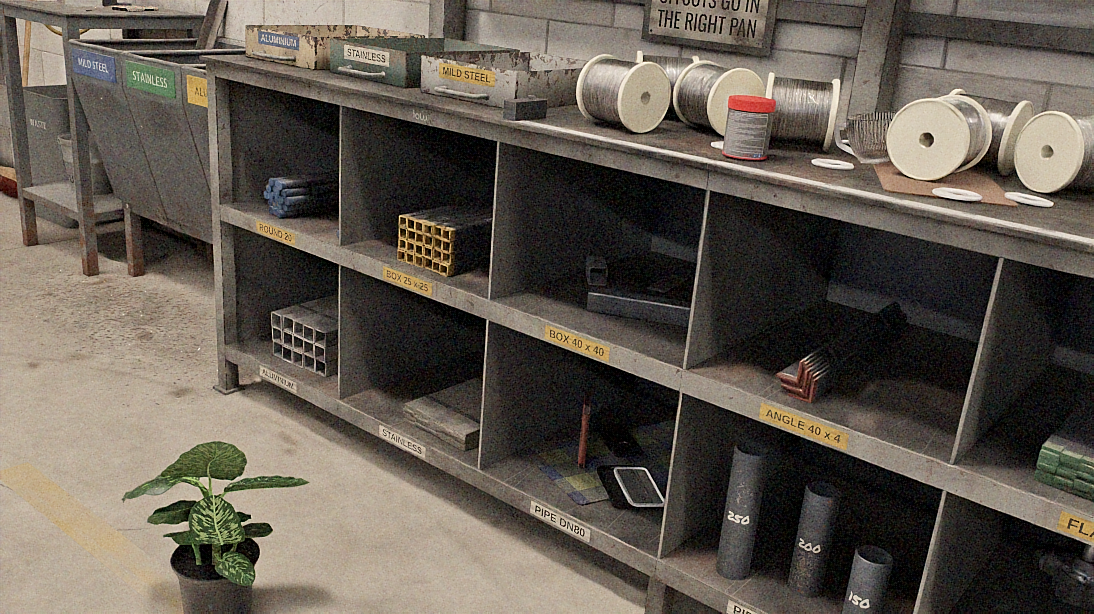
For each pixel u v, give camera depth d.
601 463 2.118
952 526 1.527
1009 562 1.881
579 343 1.799
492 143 2.494
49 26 3.680
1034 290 1.528
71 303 3.146
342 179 2.142
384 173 2.234
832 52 2.081
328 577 1.898
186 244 3.832
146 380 2.657
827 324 1.952
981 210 1.360
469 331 2.626
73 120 3.221
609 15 2.411
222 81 2.360
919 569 1.834
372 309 2.321
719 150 1.654
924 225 1.357
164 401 2.548
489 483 2.038
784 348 1.806
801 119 1.674
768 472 2.113
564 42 2.514
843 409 1.567
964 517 1.585
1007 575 1.838
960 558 1.656
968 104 1.544
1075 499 1.344
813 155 1.681
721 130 1.772
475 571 1.954
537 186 1.951
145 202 3.212
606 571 1.989
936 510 2.048
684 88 1.816
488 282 2.033
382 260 2.118
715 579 1.752
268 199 2.532
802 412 1.544
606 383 2.369
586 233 2.130
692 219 2.270
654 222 2.338
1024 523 1.939
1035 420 1.586
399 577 1.915
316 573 1.907
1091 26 1.771
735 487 1.703
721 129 1.772
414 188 2.321
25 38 4.107
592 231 2.146
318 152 2.664
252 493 2.161
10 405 2.460
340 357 2.282
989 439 1.504
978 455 1.449
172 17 3.381
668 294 2.052
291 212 2.380
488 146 2.485
